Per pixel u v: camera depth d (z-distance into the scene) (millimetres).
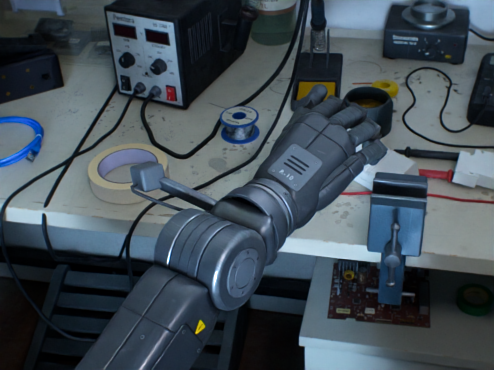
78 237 1843
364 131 716
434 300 1237
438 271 1290
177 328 566
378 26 1353
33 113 1180
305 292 1724
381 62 1260
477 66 1235
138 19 1097
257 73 1250
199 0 1121
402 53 1246
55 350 1654
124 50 1143
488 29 1313
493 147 1046
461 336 1173
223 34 1202
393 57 1255
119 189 970
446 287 1259
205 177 1025
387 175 886
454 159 1023
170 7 1104
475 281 1267
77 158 1075
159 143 1097
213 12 1160
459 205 953
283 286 1738
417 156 1031
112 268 1816
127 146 1048
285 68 1259
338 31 1360
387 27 1233
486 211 941
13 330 1838
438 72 1225
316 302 1245
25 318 1868
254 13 1175
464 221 928
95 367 560
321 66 1217
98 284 1742
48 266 1861
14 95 1209
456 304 1227
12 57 1218
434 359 1154
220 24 1186
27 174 1050
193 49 1132
